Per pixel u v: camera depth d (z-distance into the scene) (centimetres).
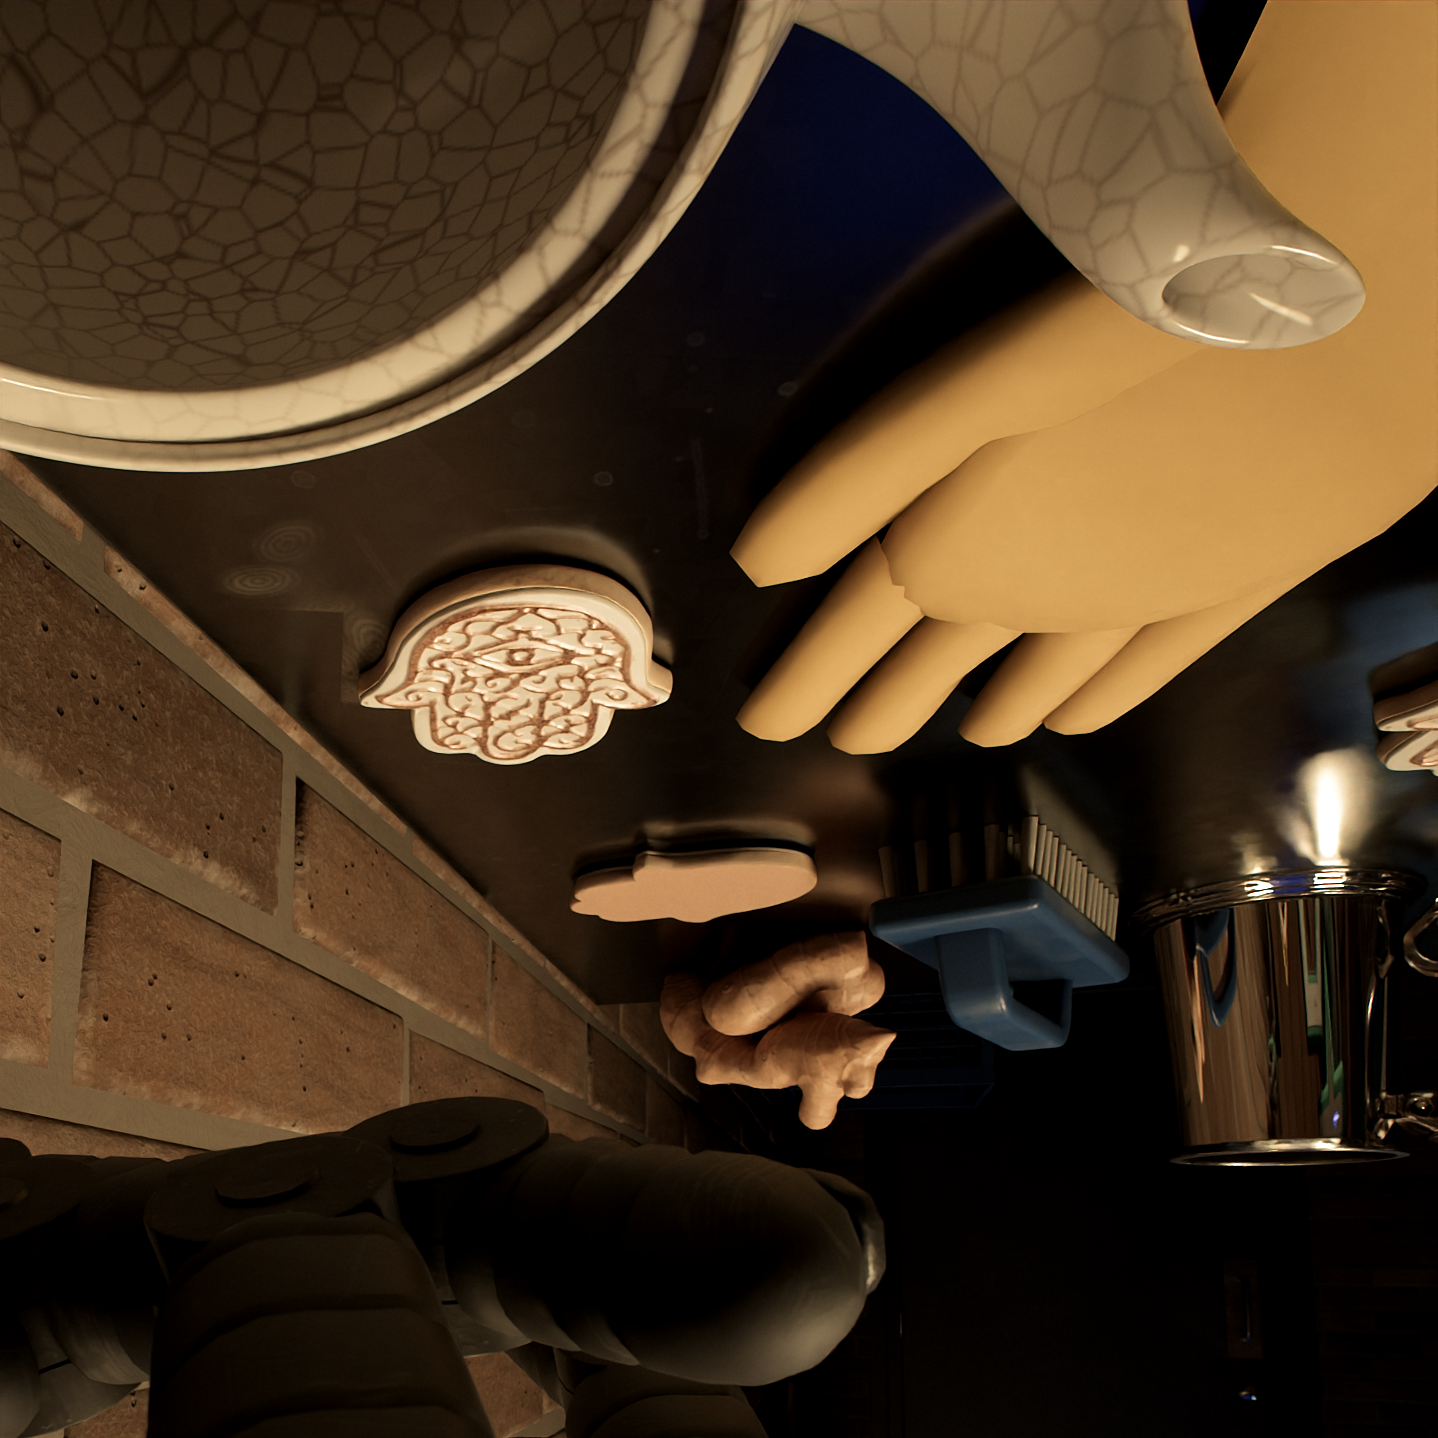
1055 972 51.6
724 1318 7.2
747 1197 7.4
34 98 15.0
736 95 9.2
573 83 13.8
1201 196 10.5
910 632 29.7
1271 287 11.3
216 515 26.9
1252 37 15.3
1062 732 33.8
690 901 51.8
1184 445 21.1
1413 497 22.9
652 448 24.5
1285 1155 55.7
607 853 48.7
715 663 33.2
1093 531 23.4
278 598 30.3
